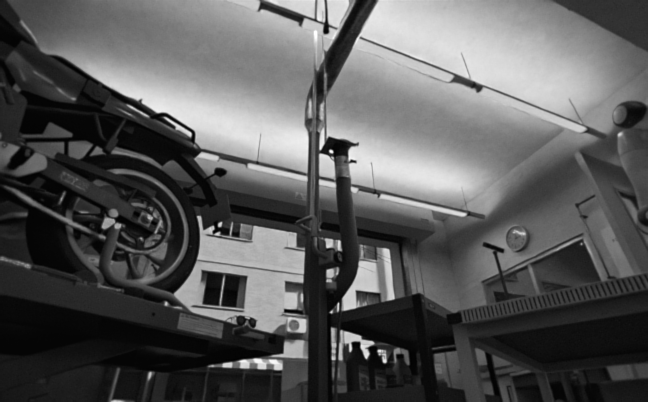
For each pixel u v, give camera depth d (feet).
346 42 6.422
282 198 13.270
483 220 15.394
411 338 6.152
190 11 8.843
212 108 11.489
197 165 5.761
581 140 11.999
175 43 9.554
